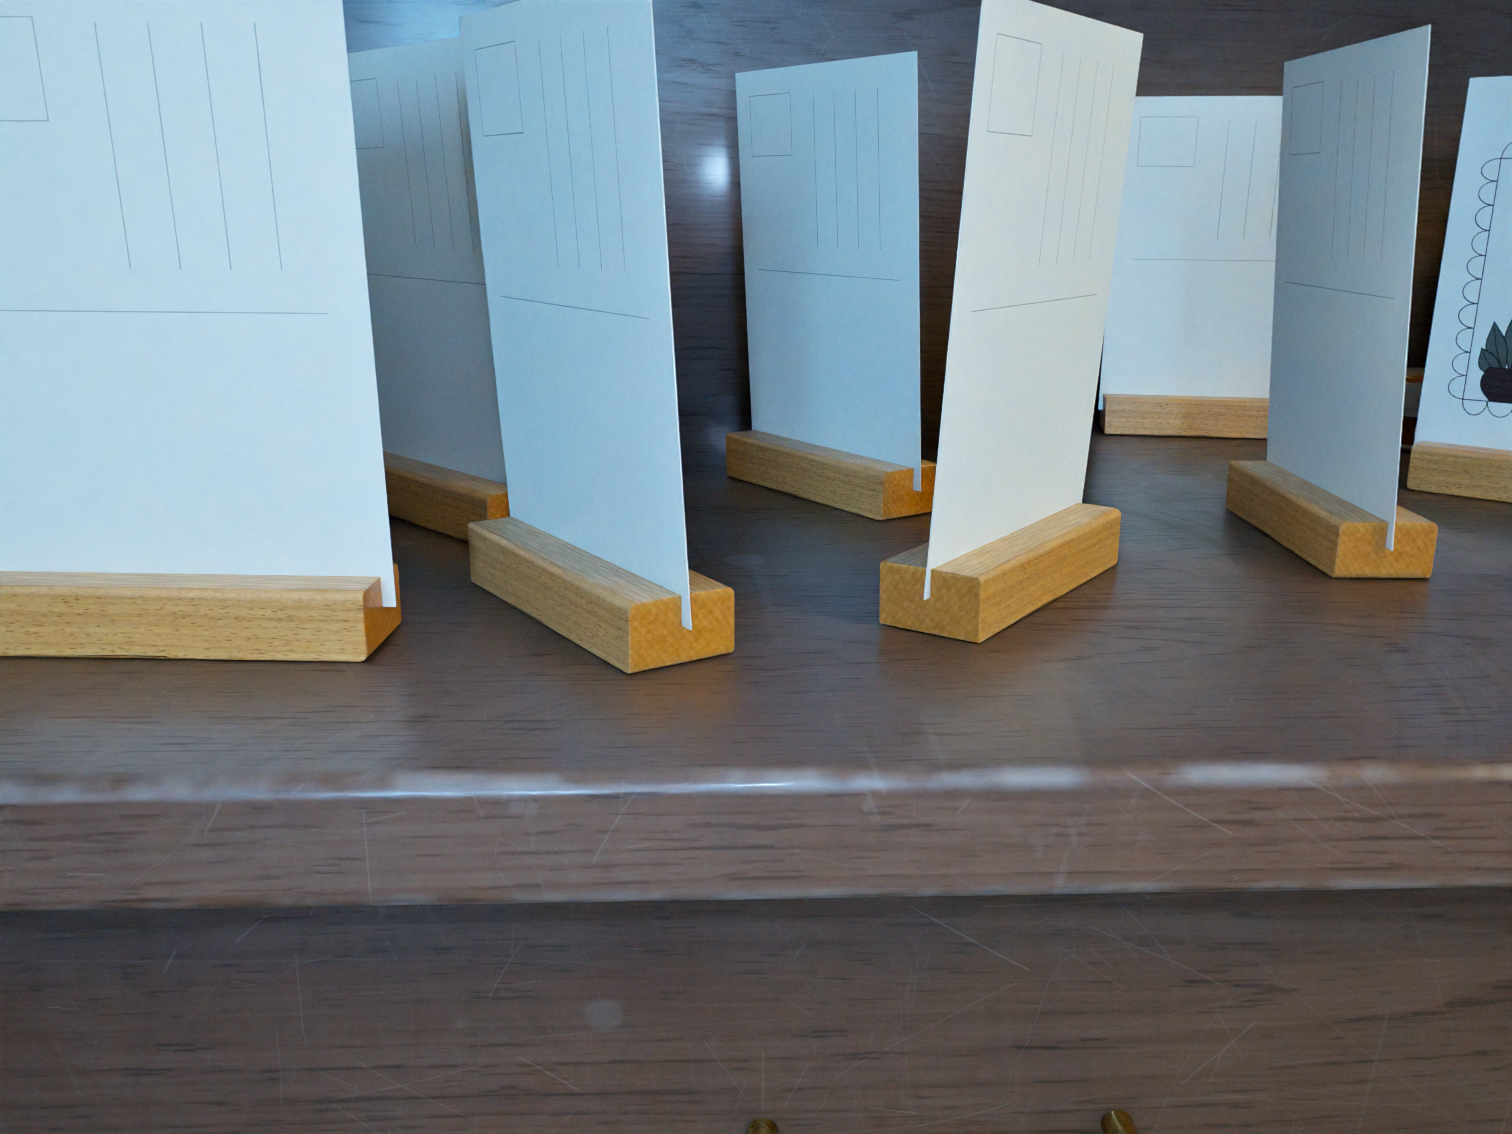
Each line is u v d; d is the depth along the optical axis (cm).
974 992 33.2
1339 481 44.2
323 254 31.6
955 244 70.1
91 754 27.8
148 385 32.8
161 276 31.9
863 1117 34.0
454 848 27.2
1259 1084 34.3
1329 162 43.6
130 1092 32.9
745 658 33.9
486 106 36.3
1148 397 66.3
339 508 33.7
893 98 45.5
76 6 30.0
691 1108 33.7
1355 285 42.2
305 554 34.1
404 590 39.5
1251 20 67.8
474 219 42.9
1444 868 28.4
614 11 29.8
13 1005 32.1
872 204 47.5
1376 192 40.5
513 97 34.9
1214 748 28.5
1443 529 47.8
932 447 63.0
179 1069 32.8
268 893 27.3
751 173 52.9
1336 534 41.1
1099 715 30.3
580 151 32.4
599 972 32.6
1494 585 40.8
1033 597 37.5
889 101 45.7
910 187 45.7
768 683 32.1
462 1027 32.8
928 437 65.7
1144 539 46.1
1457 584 40.9
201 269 31.8
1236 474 49.7
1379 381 40.9
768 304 53.8
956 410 34.5
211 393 32.8
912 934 32.7
